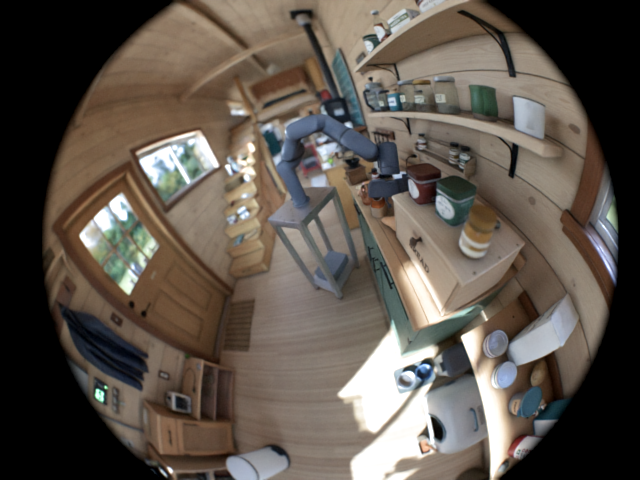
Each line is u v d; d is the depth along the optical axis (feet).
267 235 7.745
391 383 2.783
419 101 1.236
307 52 5.824
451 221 1.097
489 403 0.512
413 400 2.282
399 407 2.270
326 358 3.719
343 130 1.827
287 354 4.040
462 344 2.123
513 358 0.631
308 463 1.447
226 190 7.529
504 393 0.478
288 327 4.701
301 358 3.869
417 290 1.489
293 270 6.439
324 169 5.285
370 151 1.717
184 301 4.159
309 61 6.210
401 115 1.691
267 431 2.259
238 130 9.109
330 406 2.716
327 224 7.942
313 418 2.523
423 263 1.415
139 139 2.291
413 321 1.289
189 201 5.150
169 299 3.582
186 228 4.823
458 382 1.796
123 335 1.324
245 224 7.166
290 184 3.140
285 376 3.541
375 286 4.875
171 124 3.751
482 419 0.735
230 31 1.849
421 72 1.319
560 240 0.434
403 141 3.118
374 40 1.119
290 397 3.051
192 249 4.946
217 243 6.496
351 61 2.973
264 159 11.403
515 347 0.652
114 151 1.341
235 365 3.992
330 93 4.865
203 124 6.053
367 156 1.767
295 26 2.759
